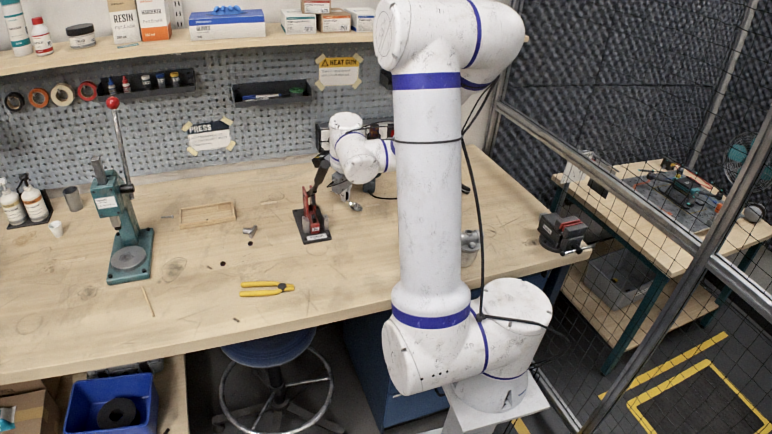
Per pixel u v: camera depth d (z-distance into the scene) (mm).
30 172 1328
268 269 1212
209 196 1495
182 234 1314
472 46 685
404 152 731
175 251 1246
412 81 683
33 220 1289
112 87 1242
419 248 768
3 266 1126
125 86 1255
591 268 2189
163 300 1086
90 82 1227
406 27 636
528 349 881
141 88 1326
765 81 2062
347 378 1953
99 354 929
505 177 1733
